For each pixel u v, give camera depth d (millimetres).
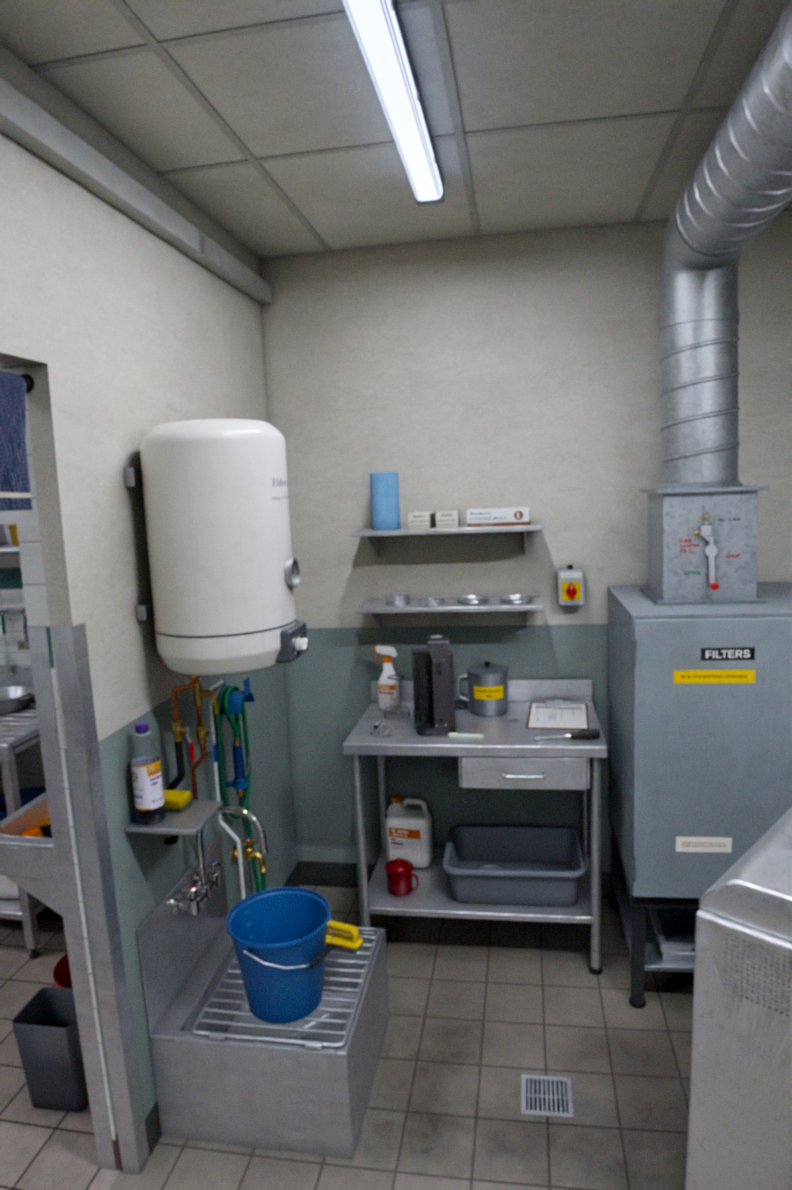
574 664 3037
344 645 3184
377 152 2102
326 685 3222
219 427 1857
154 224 2066
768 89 1368
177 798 1996
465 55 1626
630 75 1729
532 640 3052
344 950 2311
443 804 3209
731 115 1595
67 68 1586
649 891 2370
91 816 1773
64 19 1415
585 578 2984
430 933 2956
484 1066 2244
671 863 2346
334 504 3109
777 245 2706
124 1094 1873
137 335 2037
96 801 1785
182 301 2319
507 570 3030
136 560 2012
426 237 2864
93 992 1846
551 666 3053
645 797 2332
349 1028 1973
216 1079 1970
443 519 2854
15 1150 1980
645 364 2839
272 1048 1927
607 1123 2007
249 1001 2029
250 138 1976
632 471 2900
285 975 1958
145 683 2043
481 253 2881
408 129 1825
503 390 2938
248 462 1884
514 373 2922
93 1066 1877
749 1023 1459
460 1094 2140
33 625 1731
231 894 2590
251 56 1590
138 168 2048
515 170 2265
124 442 1962
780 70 1300
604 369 2866
